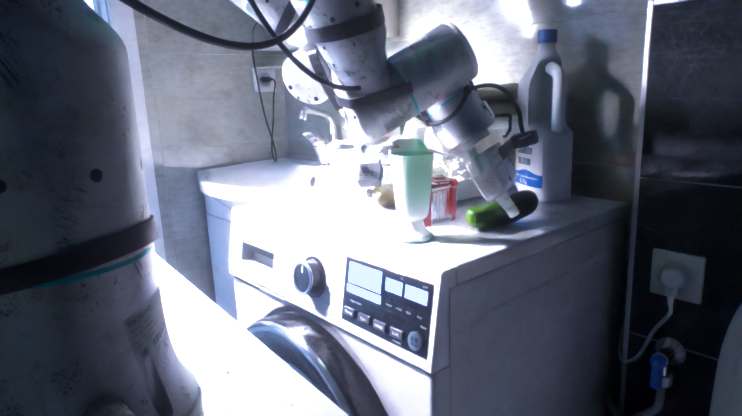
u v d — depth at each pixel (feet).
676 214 3.069
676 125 2.989
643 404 3.416
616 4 3.472
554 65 3.455
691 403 3.192
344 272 2.831
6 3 0.922
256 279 3.529
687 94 2.922
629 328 3.397
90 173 1.025
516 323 2.817
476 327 2.579
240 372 1.425
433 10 4.614
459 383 2.530
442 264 2.421
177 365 1.292
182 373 1.303
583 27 3.659
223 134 6.156
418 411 2.521
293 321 3.076
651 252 3.211
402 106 2.635
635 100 3.485
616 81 3.555
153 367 1.187
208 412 1.253
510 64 4.134
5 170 0.940
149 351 1.176
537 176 3.561
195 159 5.977
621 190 3.654
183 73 5.757
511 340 2.807
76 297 1.031
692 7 2.835
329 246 2.928
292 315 3.200
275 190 4.577
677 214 3.065
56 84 0.962
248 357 1.504
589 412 3.588
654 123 3.073
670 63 2.958
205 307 1.865
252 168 6.169
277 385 1.356
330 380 2.719
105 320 1.076
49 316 1.011
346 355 2.866
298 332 2.953
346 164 3.491
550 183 3.529
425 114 3.034
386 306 2.583
